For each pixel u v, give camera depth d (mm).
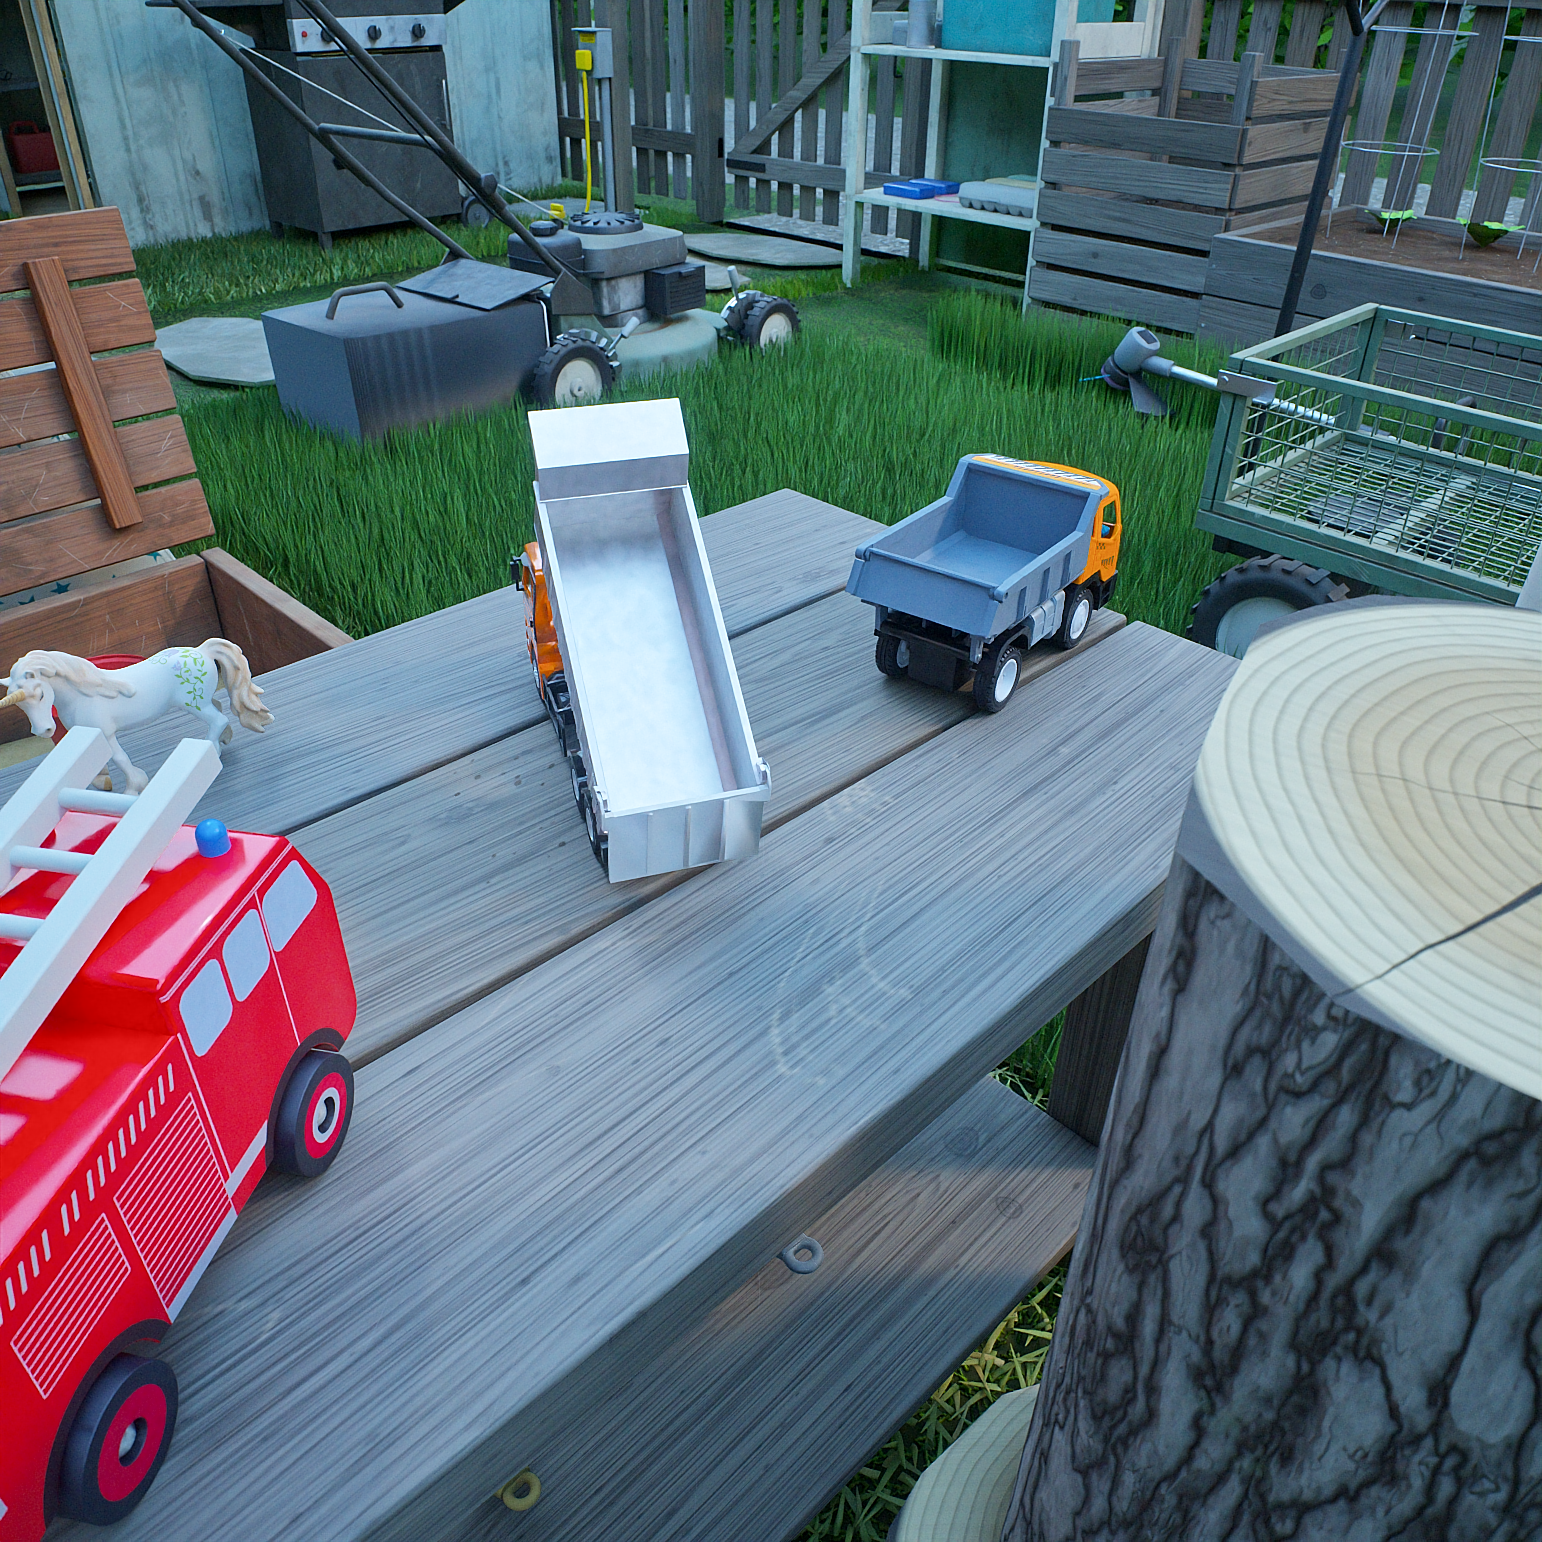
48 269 1510
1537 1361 222
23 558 1601
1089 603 829
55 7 4140
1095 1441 330
